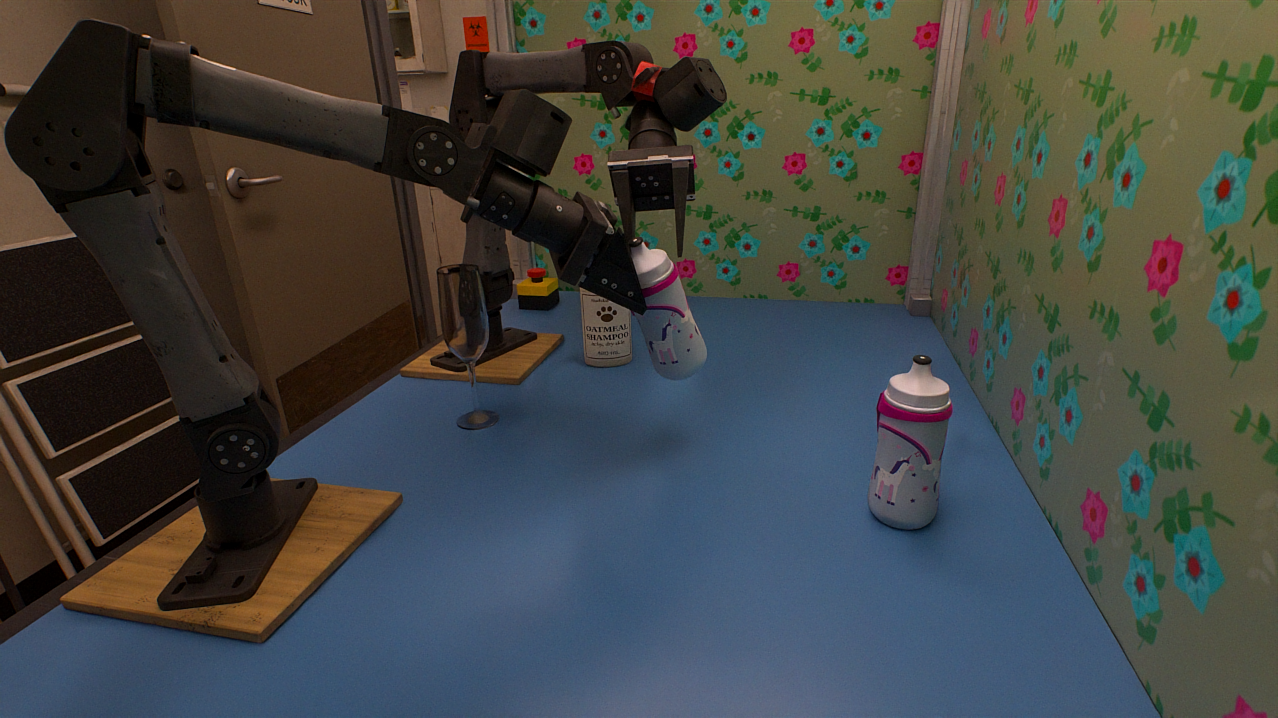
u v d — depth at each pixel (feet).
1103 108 1.949
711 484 2.413
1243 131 1.324
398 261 8.922
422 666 1.657
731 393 3.157
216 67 1.616
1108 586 1.749
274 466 2.605
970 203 3.385
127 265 1.653
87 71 1.462
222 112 1.639
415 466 2.581
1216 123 1.412
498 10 4.185
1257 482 1.226
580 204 2.222
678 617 1.795
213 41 5.702
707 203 4.478
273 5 6.402
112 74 1.483
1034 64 2.562
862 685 1.574
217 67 1.617
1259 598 1.203
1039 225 2.405
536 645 1.713
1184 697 1.402
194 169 6.698
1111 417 1.788
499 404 3.099
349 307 7.819
